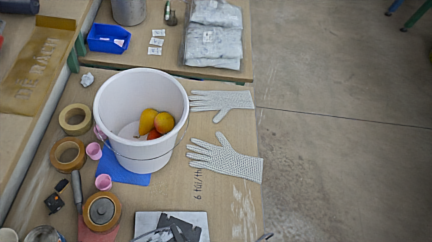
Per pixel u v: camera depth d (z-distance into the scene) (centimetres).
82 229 89.5
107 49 132.8
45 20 59.9
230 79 128.2
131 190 96.9
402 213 176.9
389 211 177.3
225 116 114.6
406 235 170.2
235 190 97.3
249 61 132.3
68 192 96.5
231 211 93.4
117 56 133.5
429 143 203.8
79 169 100.7
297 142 202.4
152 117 101.7
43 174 100.1
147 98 103.8
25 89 50.7
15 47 56.8
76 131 105.9
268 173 188.8
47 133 109.4
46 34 59.0
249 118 114.1
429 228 172.8
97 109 84.6
